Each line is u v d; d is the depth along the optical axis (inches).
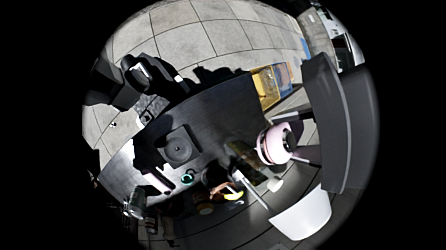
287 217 4.76
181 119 9.32
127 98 8.90
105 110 16.69
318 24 36.83
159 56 25.83
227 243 7.51
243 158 8.55
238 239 7.95
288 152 3.08
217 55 37.08
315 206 3.94
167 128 8.79
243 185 16.47
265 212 11.16
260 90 47.99
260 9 36.76
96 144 13.29
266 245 5.65
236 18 33.83
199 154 10.22
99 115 14.30
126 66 12.45
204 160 11.58
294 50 62.21
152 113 25.20
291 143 3.16
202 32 30.32
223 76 41.02
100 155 15.07
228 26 34.12
